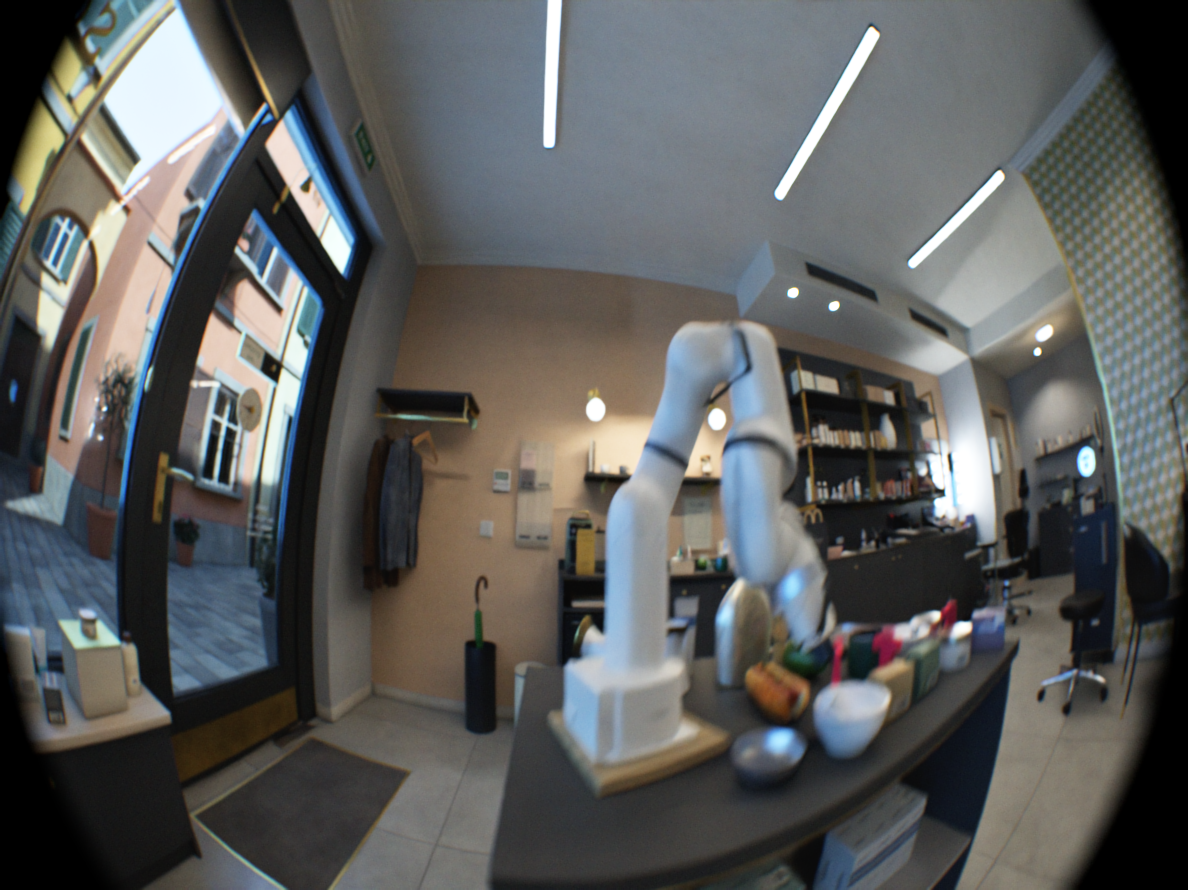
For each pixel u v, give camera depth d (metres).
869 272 2.429
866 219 1.948
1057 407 1.831
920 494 2.411
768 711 0.388
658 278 2.844
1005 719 0.612
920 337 2.617
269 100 0.712
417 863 0.686
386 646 1.977
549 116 1.624
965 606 2.020
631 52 1.316
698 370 0.446
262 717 0.916
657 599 0.396
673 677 0.364
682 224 2.389
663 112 1.617
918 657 0.307
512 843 0.195
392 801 0.956
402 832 0.806
